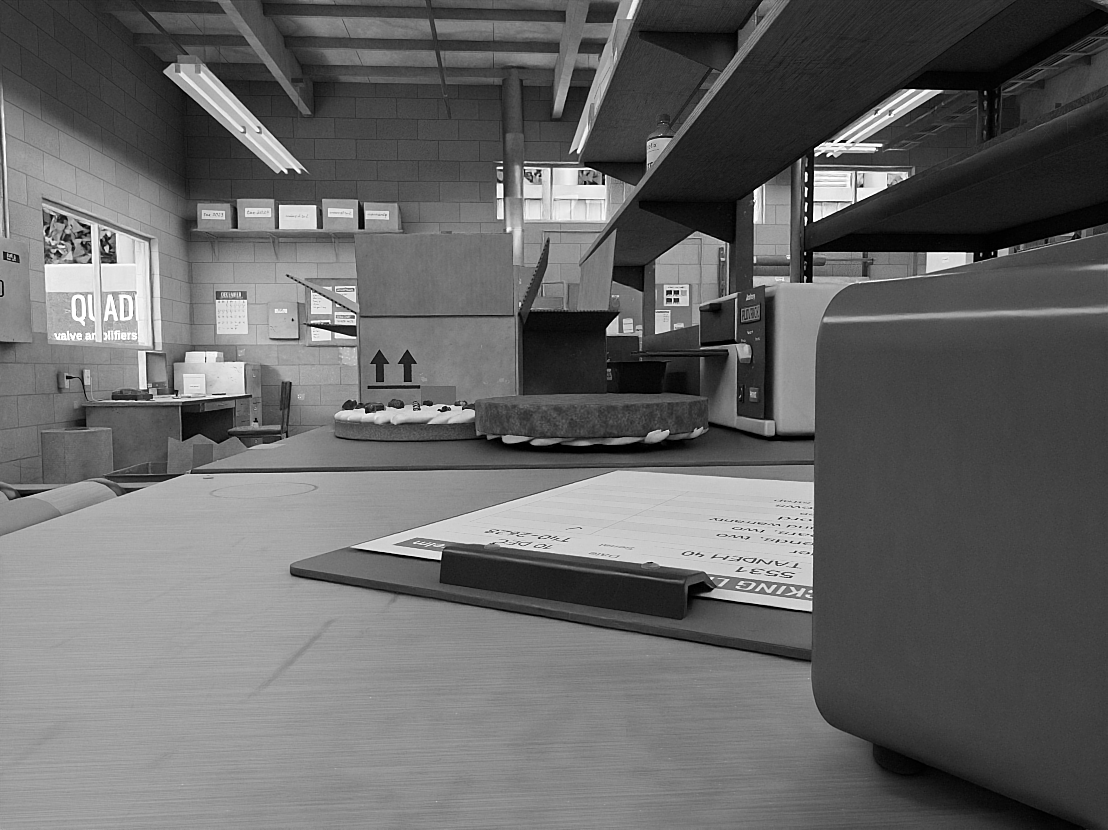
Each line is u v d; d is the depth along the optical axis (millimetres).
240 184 7717
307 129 7731
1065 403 115
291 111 7711
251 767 155
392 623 243
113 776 152
